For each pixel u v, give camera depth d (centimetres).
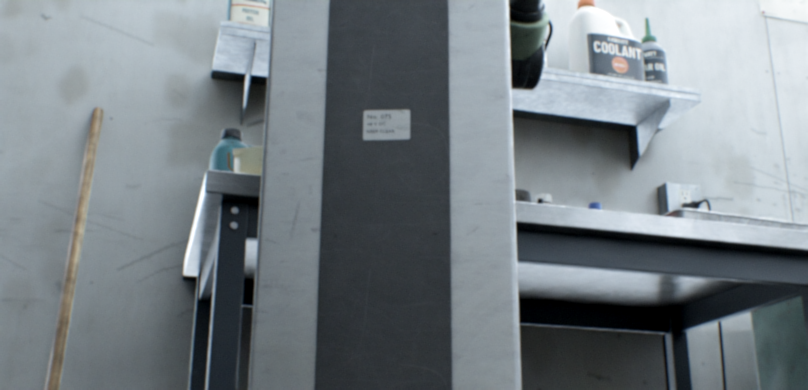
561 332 225.3
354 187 88.0
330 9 94.5
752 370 237.0
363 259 85.6
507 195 87.0
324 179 88.4
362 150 89.2
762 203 254.6
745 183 255.1
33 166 202.1
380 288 84.6
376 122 90.0
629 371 227.1
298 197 88.2
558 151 241.2
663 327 227.3
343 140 89.6
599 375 224.5
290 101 91.6
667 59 261.0
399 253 85.6
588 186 240.5
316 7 94.9
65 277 179.0
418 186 87.6
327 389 81.9
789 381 212.0
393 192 87.6
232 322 144.7
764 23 275.6
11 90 205.9
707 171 252.7
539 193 235.7
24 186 200.2
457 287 84.4
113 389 192.4
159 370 196.1
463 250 85.5
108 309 197.1
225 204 150.4
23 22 211.6
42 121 205.7
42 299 194.0
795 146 264.2
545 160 239.3
